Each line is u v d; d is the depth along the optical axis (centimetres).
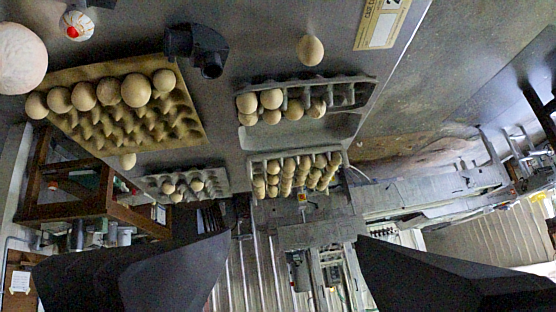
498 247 522.1
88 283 5.5
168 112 51.1
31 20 29.7
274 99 47.6
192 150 71.4
